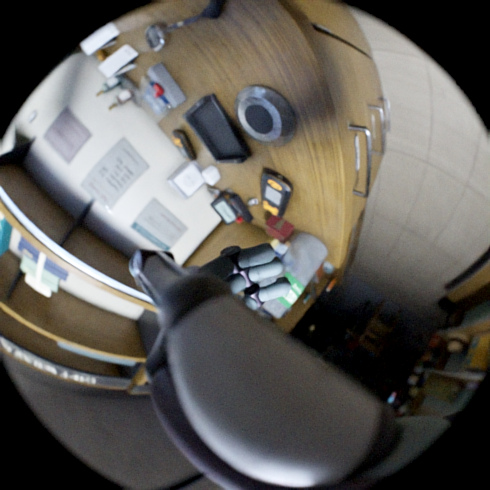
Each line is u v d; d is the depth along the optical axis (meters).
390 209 0.829
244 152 0.241
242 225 0.666
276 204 0.298
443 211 0.400
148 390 0.520
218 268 0.090
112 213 0.400
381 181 0.735
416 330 1.354
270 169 0.255
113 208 0.396
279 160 0.219
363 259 1.600
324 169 0.172
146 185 0.444
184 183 0.458
